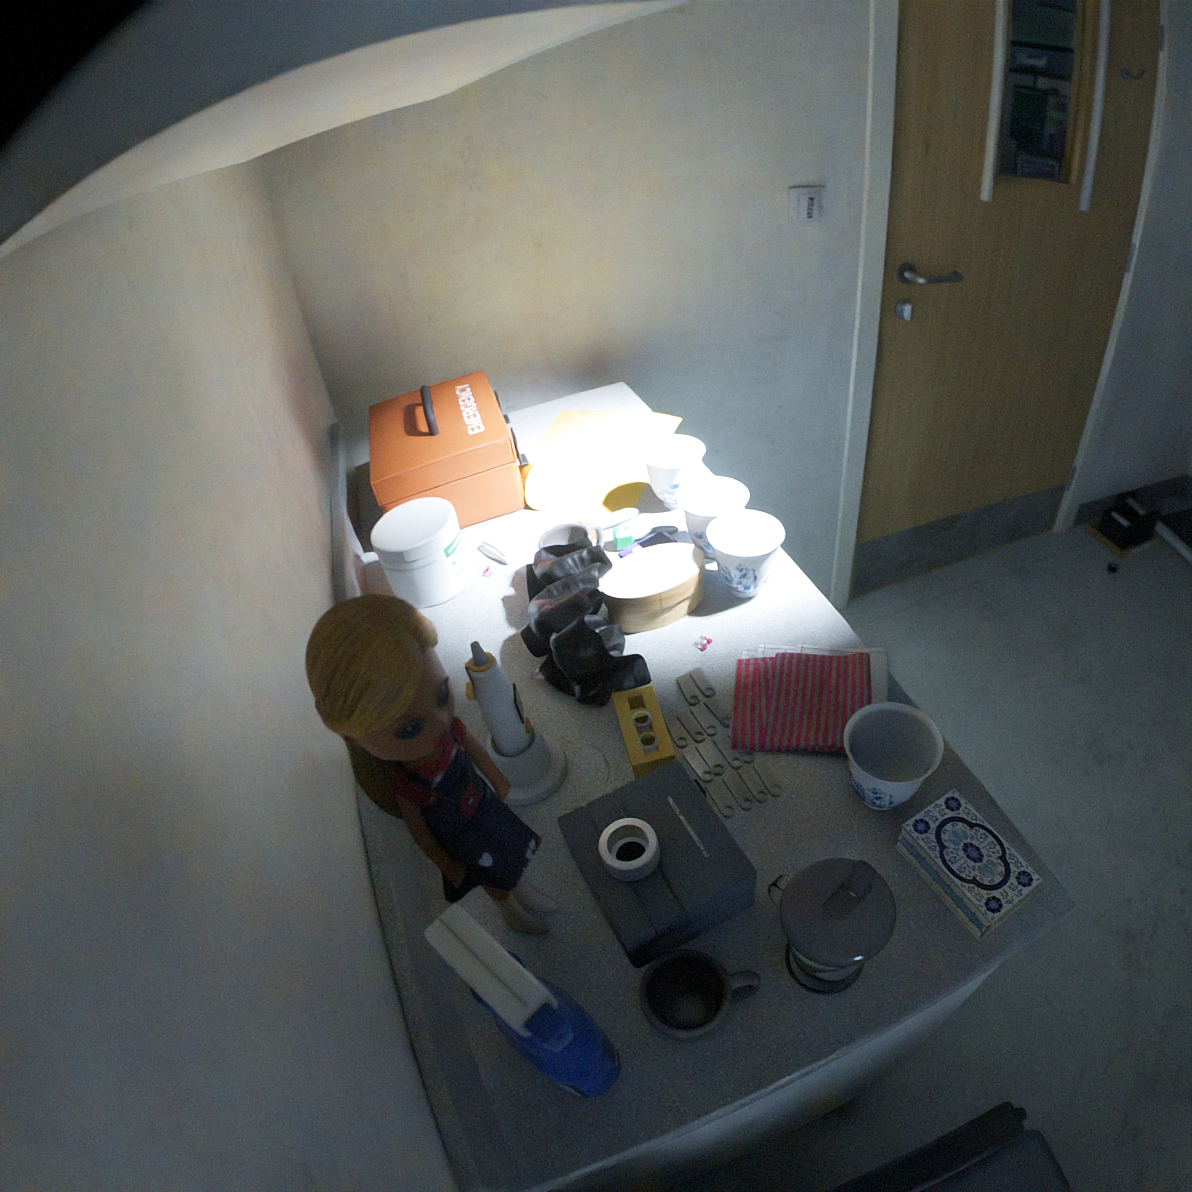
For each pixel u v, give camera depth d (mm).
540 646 715
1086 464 2105
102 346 217
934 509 1964
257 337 565
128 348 250
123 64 63
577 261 1048
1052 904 542
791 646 726
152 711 234
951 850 540
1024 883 518
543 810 613
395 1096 333
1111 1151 1111
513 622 766
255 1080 205
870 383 1511
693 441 860
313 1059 262
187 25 70
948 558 2165
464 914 318
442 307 1000
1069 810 1623
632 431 1032
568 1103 455
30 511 156
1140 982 1335
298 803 385
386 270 903
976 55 944
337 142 698
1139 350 1818
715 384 1365
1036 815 1619
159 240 288
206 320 396
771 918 547
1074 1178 1088
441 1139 364
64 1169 85
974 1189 731
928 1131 1182
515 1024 283
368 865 483
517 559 838
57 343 170
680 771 557
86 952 140
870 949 425
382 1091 319
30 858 127
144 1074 142
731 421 1451
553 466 975
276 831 334
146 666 237
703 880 497
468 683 543
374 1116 293
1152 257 1539
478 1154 366
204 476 360
